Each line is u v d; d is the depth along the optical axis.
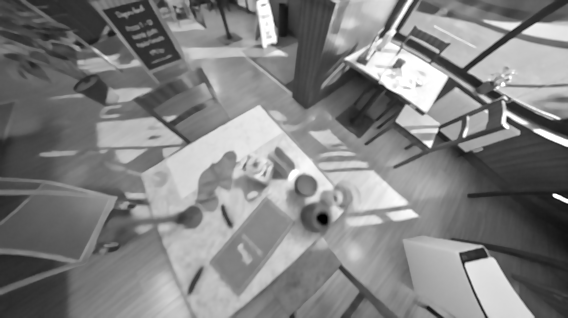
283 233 0.454
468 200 1.215
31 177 1.159
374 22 1.139
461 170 1.365
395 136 1.532
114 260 0.917
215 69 1.955
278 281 0.599
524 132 0.957
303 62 1.213
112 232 1.004
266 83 1.839
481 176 1.337
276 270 0.410
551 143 0.884
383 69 0.895
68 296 0.799
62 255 0.725
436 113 1.387
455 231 1.088
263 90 1.777
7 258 0.881
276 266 0.415
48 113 1.547
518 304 0.544
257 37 2.315
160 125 1.497
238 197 0.505
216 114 1.583
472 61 1.067
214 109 1.616
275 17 2.491
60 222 0.807
